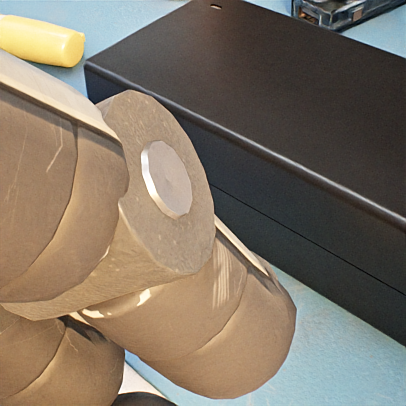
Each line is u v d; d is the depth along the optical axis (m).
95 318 0.058
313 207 0.155
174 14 0.215
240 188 0.172
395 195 0.143
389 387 0.152
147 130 0.055
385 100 0.169
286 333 0.066
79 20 0.305
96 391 0.076
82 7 0.315
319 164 0.153
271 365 0.066
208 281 0.058
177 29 0.207
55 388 0.073
